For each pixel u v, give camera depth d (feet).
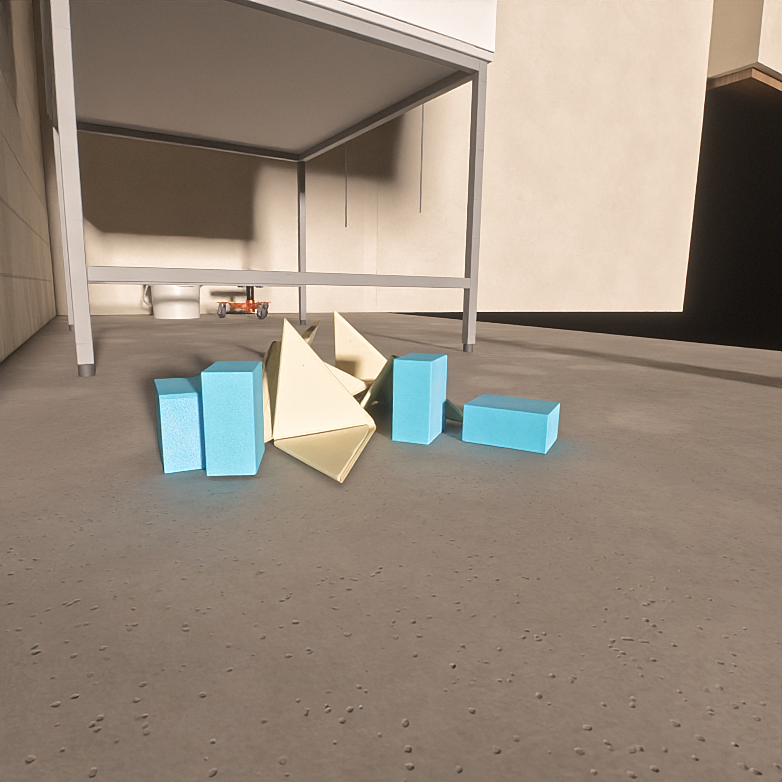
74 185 3.192
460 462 1.828
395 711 0.734
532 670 0.819
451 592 1.034
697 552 1.204
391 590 1.037
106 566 1.100
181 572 1.085
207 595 1.006
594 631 0.916
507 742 0.683
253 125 6.670
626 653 0.859
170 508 1.400
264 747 0.669
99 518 1.328
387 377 2.511
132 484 1.564
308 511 1.402
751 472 1.762
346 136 6.801
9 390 2.918
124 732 0.684
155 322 8.719
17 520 1.302
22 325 5.231
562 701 0.755
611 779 0.628
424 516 1.384
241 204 11.607
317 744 0.676
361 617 0.949
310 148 7.753
